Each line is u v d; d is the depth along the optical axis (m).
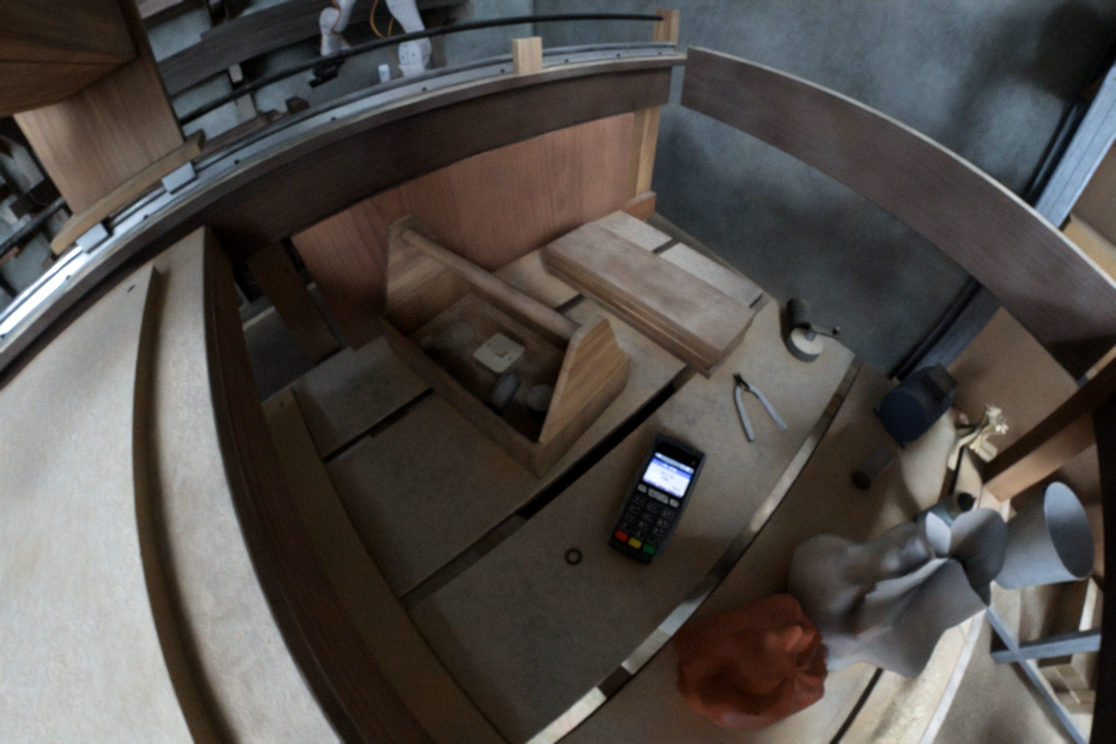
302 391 0.657
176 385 0.206
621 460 0.582
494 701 0.366
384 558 0.478
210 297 0.290
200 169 0.345
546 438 0.495
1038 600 0.548
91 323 0.231
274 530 0.185
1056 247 0.291
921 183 0.472
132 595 0.100
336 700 0.117
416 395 0.657
